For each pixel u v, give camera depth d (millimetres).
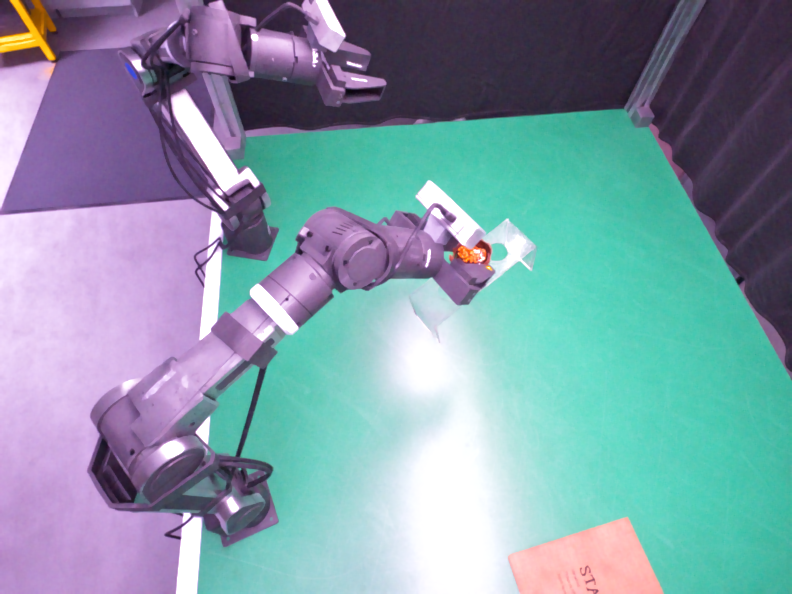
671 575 754
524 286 1022
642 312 992
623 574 752
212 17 569
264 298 445
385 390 903
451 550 769
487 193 1153
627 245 1078
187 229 2136
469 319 980
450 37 1090
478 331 967
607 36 1138
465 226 526
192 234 2122
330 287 473
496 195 1150
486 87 1225
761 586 748
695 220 1116
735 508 804
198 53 583
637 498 811
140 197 2220
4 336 1865
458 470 831
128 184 2260
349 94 675
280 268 461
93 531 1525
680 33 1105
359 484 819
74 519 1542
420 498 808
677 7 1071
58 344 1850
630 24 1129
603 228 1102
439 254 558
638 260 1058
